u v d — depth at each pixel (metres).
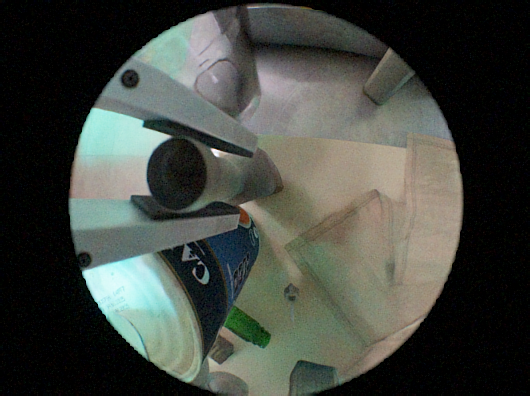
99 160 1.220
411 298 0.143
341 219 0.146
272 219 0.159
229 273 0.085
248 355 0.176
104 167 1.214
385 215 0.135
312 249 0.154
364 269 0.149
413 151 0.135
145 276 0.056
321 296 0.157
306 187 0.152
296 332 0.165
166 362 0.059
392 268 0.144
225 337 0.178
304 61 0.145
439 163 0.131
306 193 0.153
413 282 0.135
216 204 0.063
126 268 0.058
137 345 0.061
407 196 0.134
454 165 0.128
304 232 0.154
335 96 0.143
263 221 0.161
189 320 0.055
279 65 0.149
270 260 0.163
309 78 0.146
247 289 0.169
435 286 0.138
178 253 0.061
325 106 0.146
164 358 0.059
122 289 0.059
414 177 0.136
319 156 0.149
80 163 1.271
